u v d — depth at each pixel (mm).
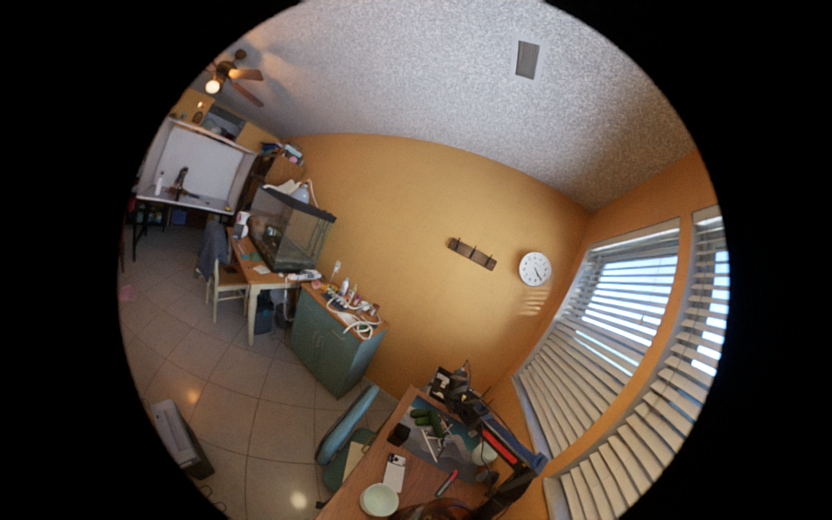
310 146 1750
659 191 229
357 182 1463
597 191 673
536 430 503
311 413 890
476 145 1028
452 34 234
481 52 296
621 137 267
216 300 831
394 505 214
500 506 162
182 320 542
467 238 1185
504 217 1100
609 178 519
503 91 475
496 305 1137
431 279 1271
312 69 502
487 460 448
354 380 1279
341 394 1142
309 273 1316
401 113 969
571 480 186
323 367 1134
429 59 418
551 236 1001
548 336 910
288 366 1127
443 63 426
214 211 1079
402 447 481
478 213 1154
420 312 1303
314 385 1134
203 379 451
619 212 546
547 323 962
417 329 1314
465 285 1199
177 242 859
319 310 1101
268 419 632
